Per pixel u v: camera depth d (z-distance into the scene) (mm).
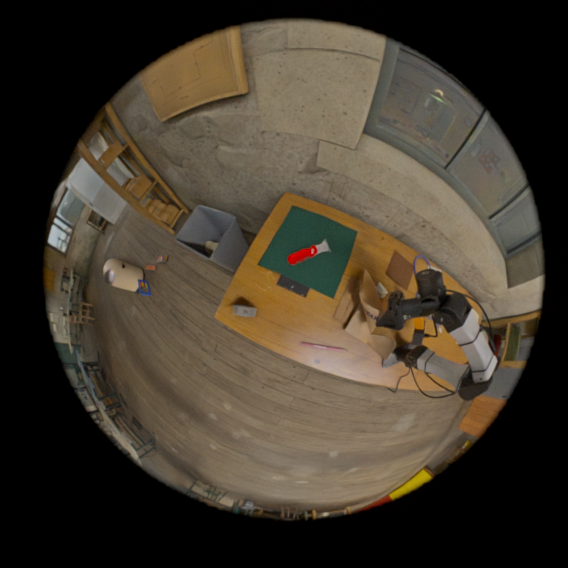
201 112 314
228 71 126
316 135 362
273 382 1107
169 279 1370
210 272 1391
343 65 96
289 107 282
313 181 579
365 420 930
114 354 980
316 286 546
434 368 246
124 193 635
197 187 996
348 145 352
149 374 1009
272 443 860
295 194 710
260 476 571
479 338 114
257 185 751
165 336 1187
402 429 791
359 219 668
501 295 276
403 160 368
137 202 834
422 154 337
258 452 792
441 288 227
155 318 1238
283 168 569
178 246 1483
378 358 465
